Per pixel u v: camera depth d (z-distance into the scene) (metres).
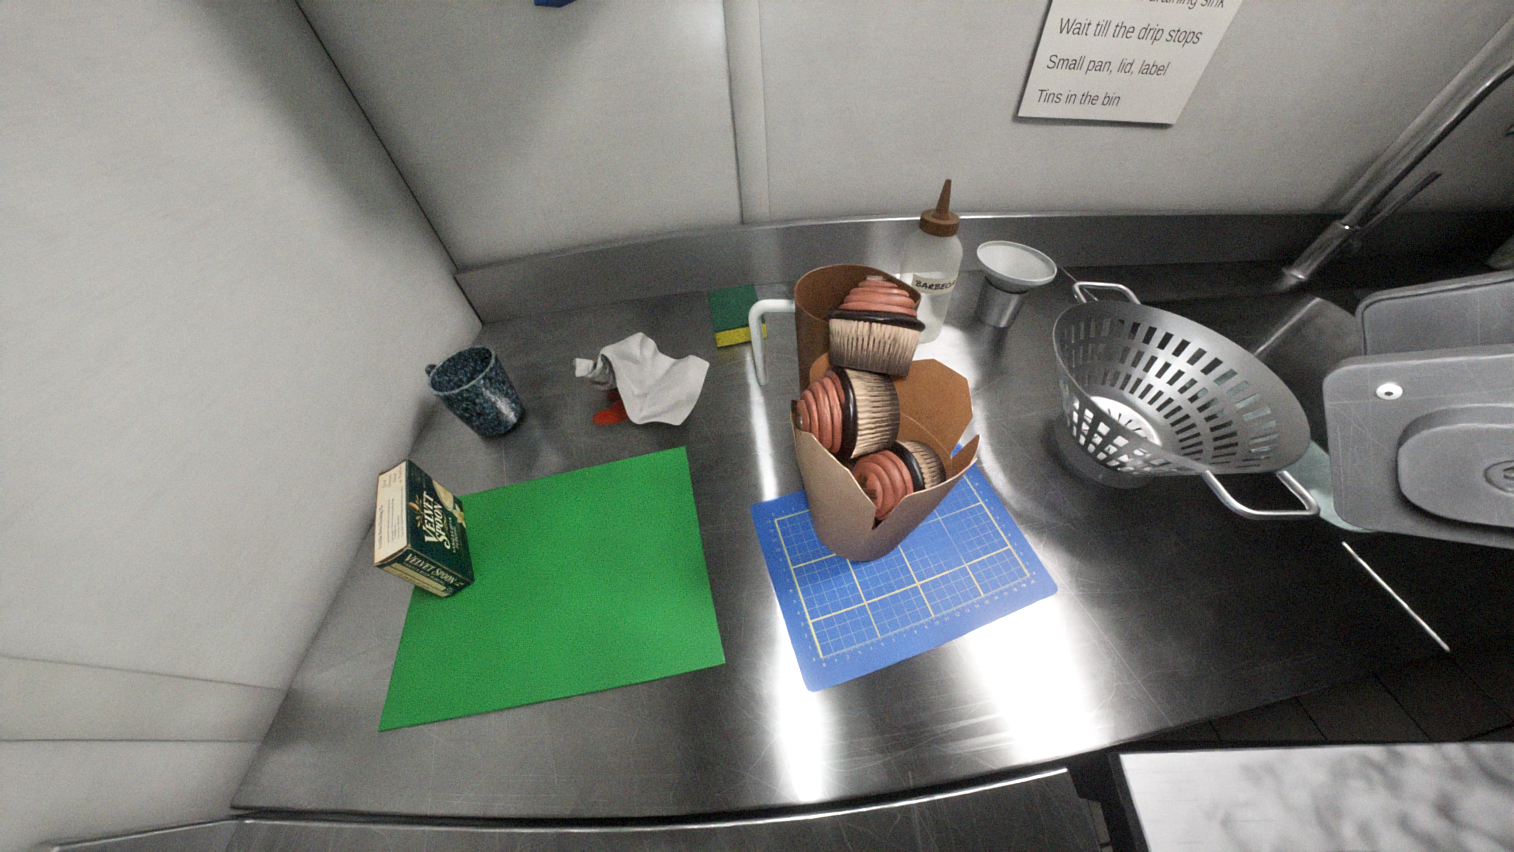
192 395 0.260
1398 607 0.270
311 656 0.311
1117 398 0.426
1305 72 0.449
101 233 0.214
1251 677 0.256
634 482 0.423
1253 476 0.368
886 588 0.335
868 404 0.248
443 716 0.280
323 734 0.271
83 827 0.178
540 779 0.255
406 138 0.453
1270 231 0.619
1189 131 0.511
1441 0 0.383
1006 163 0.549
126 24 0.222
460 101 0.433
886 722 0.270
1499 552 0.287
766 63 0.443
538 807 0.243
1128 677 0.268
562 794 0.249
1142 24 0.411
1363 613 0.271
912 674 0.290
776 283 0.660
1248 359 0.332
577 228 0.580
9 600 0.168
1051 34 0.421
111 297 0.218
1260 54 0.434
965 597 0.322
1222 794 0.248
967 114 0.497
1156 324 0.390
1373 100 0.474
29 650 0.172
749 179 0.550
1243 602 0.291
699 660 0.306
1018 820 0.223
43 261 0.189
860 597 0.332
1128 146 0.529
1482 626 0.252
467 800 0.245
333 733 0.272
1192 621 0.287
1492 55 0.424
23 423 0.179
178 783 0.219
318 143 0.369
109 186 0.217
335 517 0.369
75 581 0.192
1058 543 0.346
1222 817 0.239
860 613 0.323
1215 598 0.296
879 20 0.414
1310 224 0.610
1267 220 0.602
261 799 0.242
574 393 0.522
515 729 0.276
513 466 0.449
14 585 0.170
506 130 0.466
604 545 0.377
